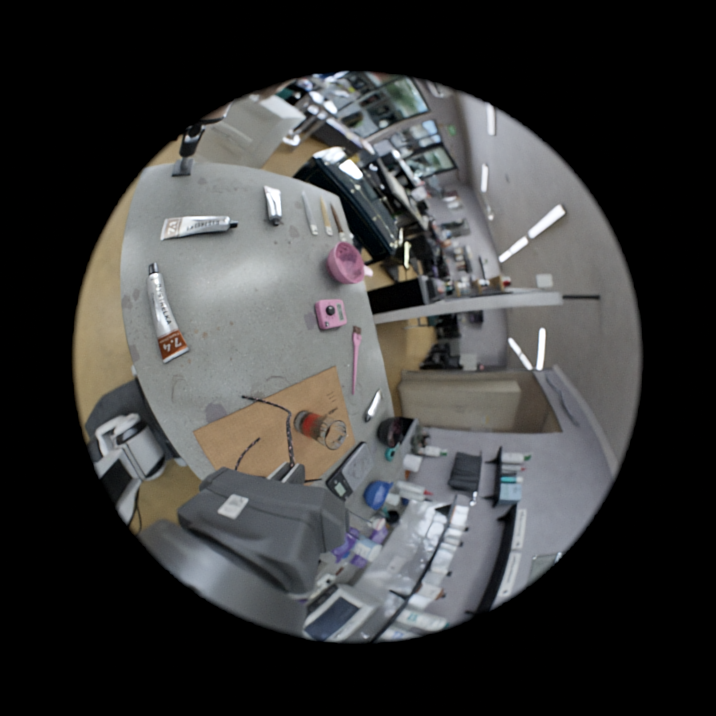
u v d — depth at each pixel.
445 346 4.776
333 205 0.444
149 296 0.108
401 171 1.244
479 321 4.523
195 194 0.127
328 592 0.254
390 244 1.017
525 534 0.278
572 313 0.863
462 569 0.300
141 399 0.352
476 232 3.579
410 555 0.496
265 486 0.085
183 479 0.511
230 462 0.211
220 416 0.216
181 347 0.168
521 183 0.775
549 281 0.736
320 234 0.404
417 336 3.856
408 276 3.688
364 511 0.522
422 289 1.463
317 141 1.297
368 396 0.563
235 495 0.068
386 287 1.670
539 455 0.674
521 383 1.753
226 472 0.087
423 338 4.284
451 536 0.526
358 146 1.535
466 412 2.161
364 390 0.546
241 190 0.203
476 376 2.189
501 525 0.430
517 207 1.267
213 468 0.186
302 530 0.056
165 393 0.144
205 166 0.109
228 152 0.379
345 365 0.477
